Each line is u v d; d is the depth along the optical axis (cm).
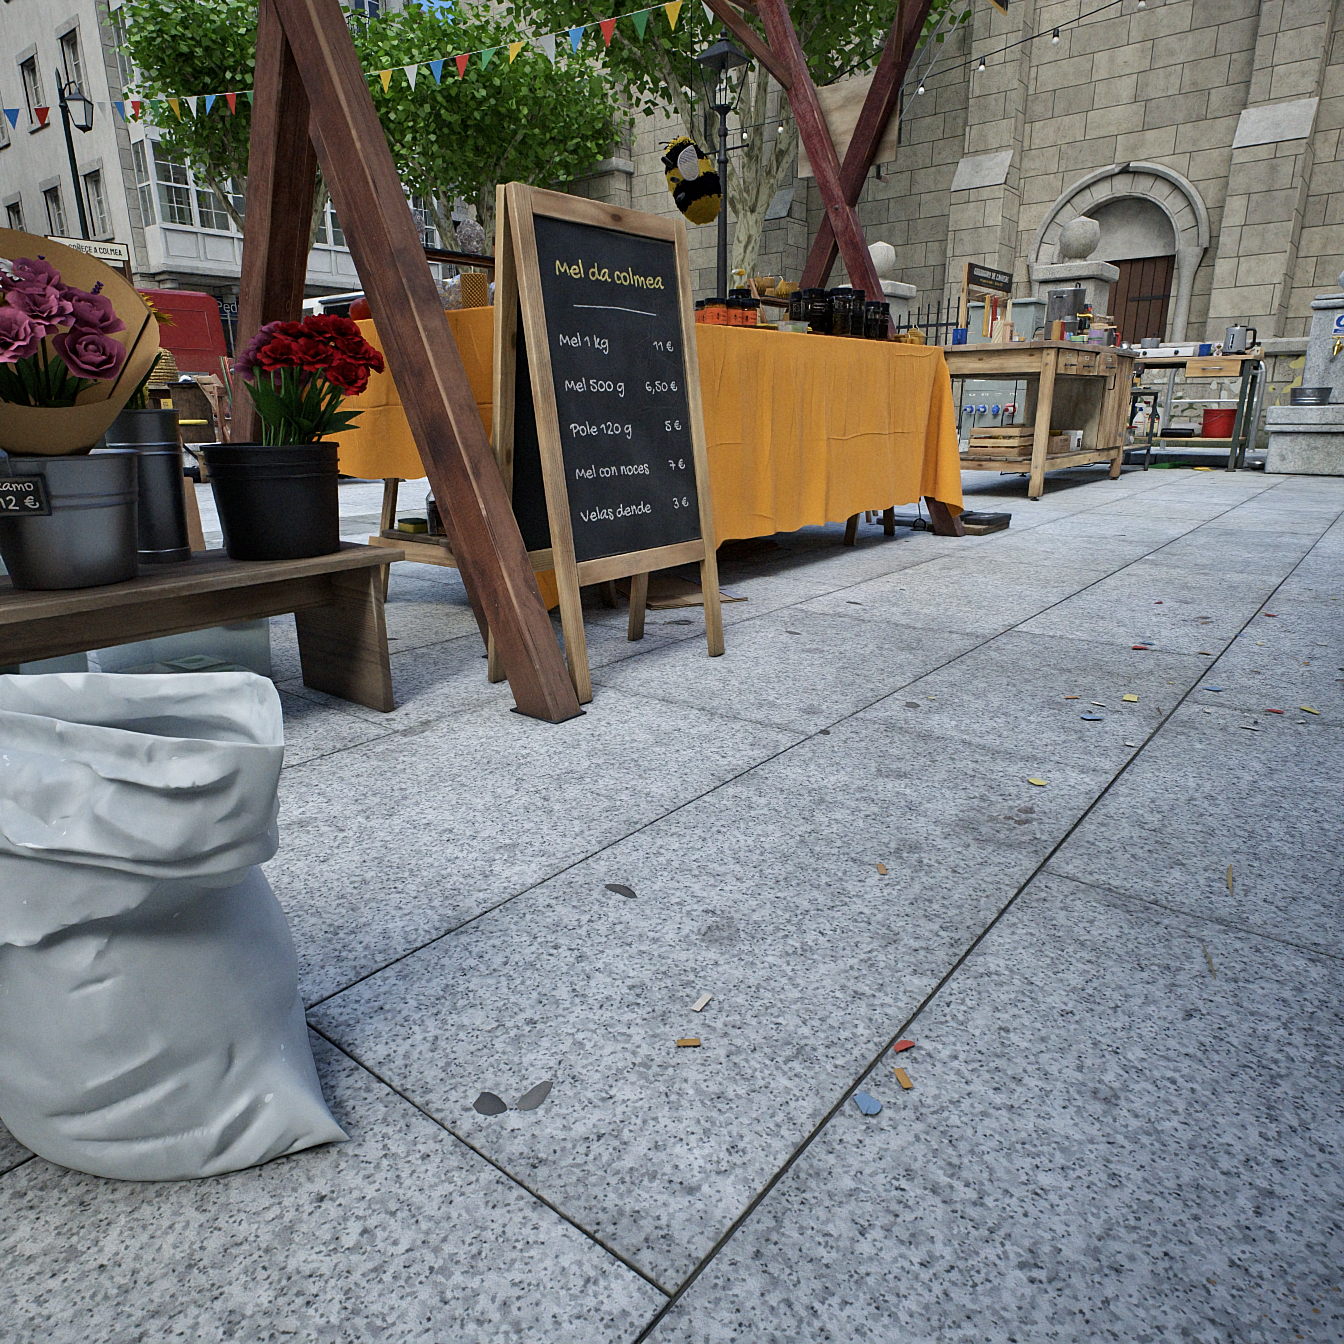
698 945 97.4
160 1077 66.0
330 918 103.2
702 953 96.0
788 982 91.0
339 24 166.6
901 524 422.0
